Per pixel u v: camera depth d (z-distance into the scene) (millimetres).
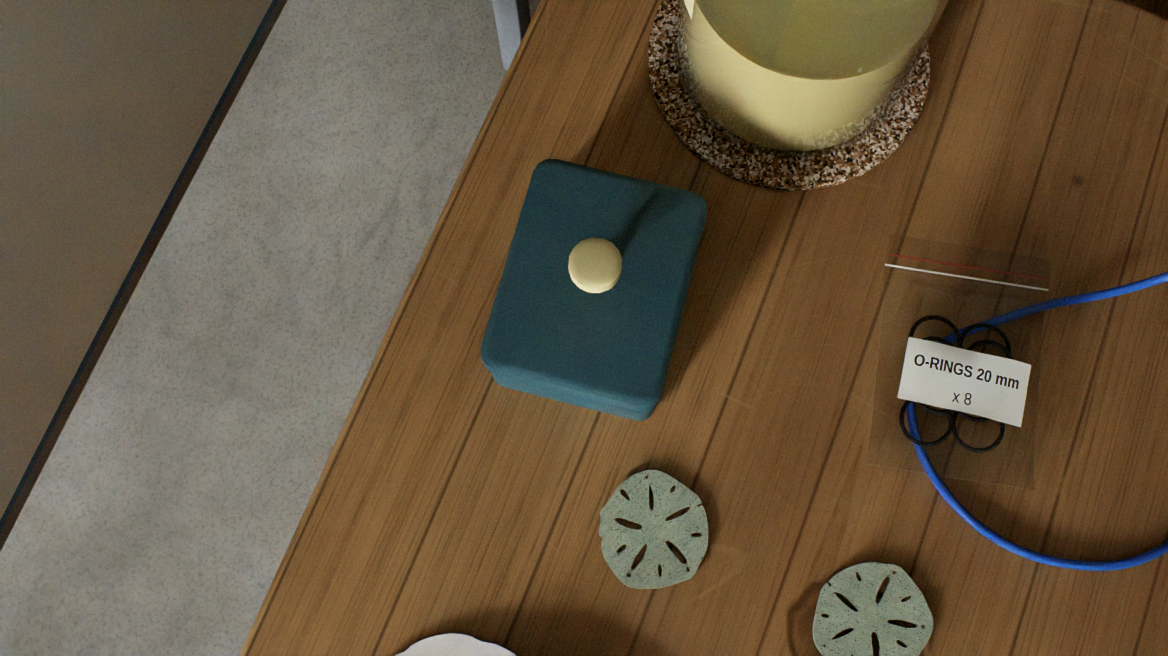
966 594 514
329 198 1515
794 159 566
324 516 527
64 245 636
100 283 687
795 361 544
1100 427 534
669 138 574
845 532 522
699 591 516
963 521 523
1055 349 544
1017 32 588
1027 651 507
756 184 566
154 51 652
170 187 725
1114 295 543
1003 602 513
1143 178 566
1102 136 573
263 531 1400
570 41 589
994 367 523
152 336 1467
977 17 591
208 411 1441
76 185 627
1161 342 544
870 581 514
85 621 1373
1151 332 545
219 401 1444
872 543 521
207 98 728
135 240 708
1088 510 523
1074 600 513
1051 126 574
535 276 510
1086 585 515
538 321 505
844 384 540
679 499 525
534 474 531
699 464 531
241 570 1388
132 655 1362
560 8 594
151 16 636
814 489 528
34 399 663
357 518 526
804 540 521
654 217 517
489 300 553
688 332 548
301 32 1580
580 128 576
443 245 561
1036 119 575
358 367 1454
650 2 595
